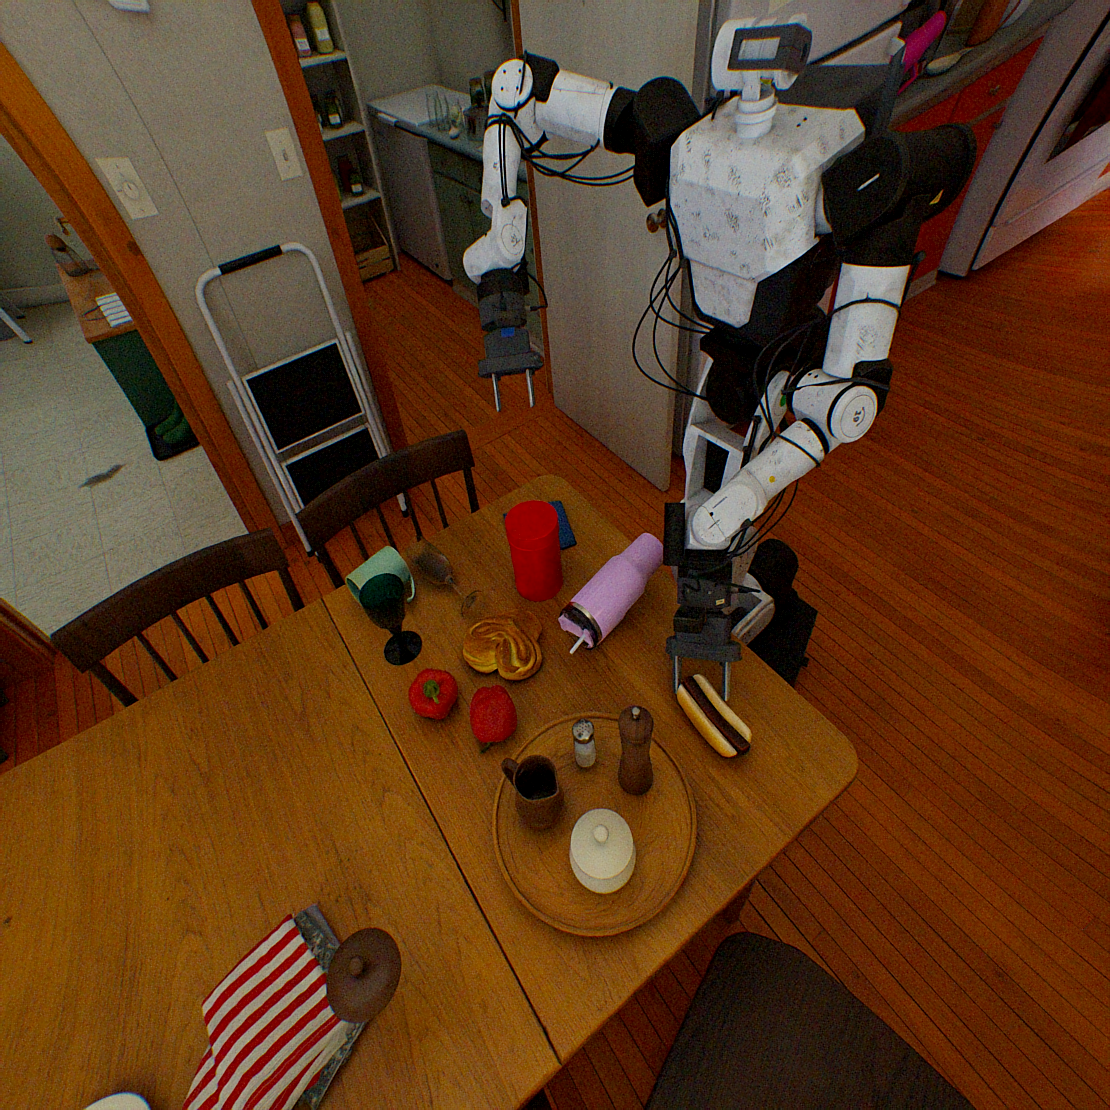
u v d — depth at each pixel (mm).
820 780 958
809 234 924
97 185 1700
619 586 1089
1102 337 2948
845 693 1898
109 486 2981
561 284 2542
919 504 2383
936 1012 1389
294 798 1022
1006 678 1879
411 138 3584
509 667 1101
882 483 2477
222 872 954
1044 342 2988
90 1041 846
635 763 890
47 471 3106
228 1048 784
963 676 1896
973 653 1944
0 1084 844
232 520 2722
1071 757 1718
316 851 961
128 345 3073
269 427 2177
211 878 950
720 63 885
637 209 1988
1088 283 3255
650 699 1076
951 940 1467
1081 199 3580
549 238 2475
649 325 2181
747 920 1526
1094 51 2882
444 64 4020
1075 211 3751
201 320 1983
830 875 1573
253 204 1907
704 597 982
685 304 2249
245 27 1726
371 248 4373
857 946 1470
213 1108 766
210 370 2073
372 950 730
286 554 2546
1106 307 3096
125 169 1718
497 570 1311
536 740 1012
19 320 4264
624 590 1092
